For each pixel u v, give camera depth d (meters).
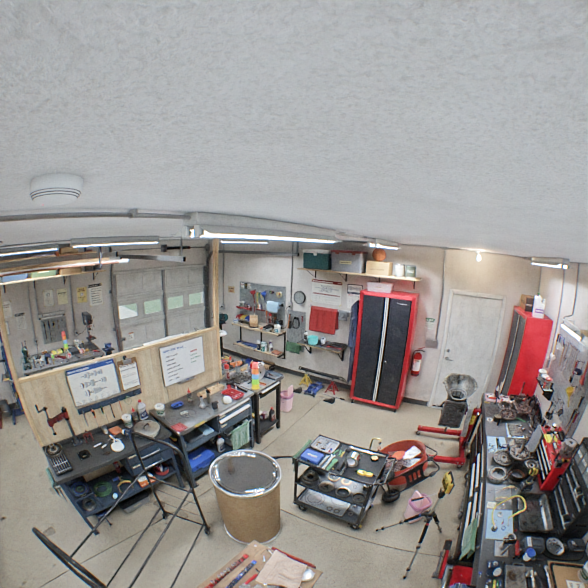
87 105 0.135
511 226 0.702
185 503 2.132
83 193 0.438
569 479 0.853
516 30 0.053
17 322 2.740
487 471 1.576
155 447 2.092
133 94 0.144
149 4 0.059
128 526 1.550
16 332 2.716
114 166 0.315
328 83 0.159
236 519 1.653
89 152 0.236
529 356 2.594
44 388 1.490
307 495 2.325
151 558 1.267
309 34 0.102
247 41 0.107
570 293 1.928
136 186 0.467
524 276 3.238
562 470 1.004
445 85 0.130
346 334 5.011
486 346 3.688
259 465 1.952
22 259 2.023
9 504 1.003
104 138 0.211
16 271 1.772
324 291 5.143
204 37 0.097
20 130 0.119
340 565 1.475
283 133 0.266
